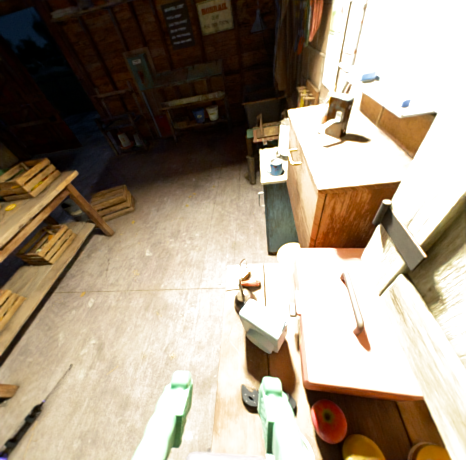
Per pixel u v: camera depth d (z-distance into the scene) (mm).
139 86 3566
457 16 379
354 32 775
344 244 678
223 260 1877
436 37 425
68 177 1836
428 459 366
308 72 1505
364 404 447
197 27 3067
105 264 2100
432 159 156
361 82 634
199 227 2240
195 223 2297
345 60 884
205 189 2734
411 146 533
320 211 575
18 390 1415
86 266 2127
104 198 2510
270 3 2907
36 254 1785
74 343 1578
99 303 1789
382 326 422
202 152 3544
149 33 3209
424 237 169
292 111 899
